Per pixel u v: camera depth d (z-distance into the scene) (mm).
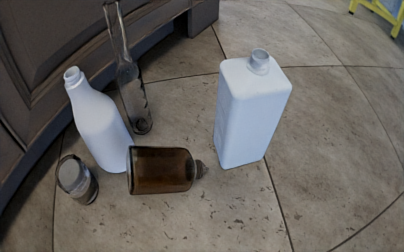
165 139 425
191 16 576
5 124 213
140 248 302
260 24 717
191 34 623
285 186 372
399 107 523
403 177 365
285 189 369
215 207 350
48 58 259
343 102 508
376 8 852
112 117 296
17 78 216
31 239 271
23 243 260
